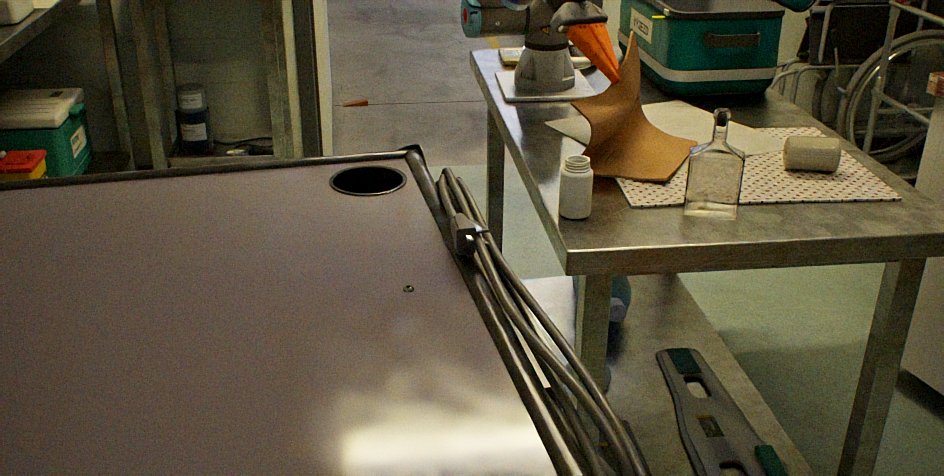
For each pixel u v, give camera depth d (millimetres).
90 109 3393
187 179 809
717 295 2770
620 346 2136
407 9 6435
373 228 718
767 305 2716
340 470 462
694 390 1979
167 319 594
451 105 4454
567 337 2171
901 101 3455
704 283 2838
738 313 2674
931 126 2095
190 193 781
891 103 3107
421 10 6406
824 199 1400
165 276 647
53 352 559
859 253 1304
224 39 3337
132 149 3309
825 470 2053
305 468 464
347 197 773
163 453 474
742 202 1393
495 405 511
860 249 1301
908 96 3452
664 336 2176
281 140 3085
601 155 1533
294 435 488
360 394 521
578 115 1778
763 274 2892
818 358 2461
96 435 487
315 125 3503
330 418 501
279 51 3284
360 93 4629
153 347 564
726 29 1818
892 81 3531
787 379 2373
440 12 6349
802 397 2302
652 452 1792
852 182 1463
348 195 777
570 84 1899
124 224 725
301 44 3364
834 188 1439
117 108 3232
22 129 2878
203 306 609
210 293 625
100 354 557
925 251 1315
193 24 3302
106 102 3388
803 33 3575
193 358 554
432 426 495
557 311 2280
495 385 529
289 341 571
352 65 5106
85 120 3147
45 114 2875
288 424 496
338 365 547
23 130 2874
